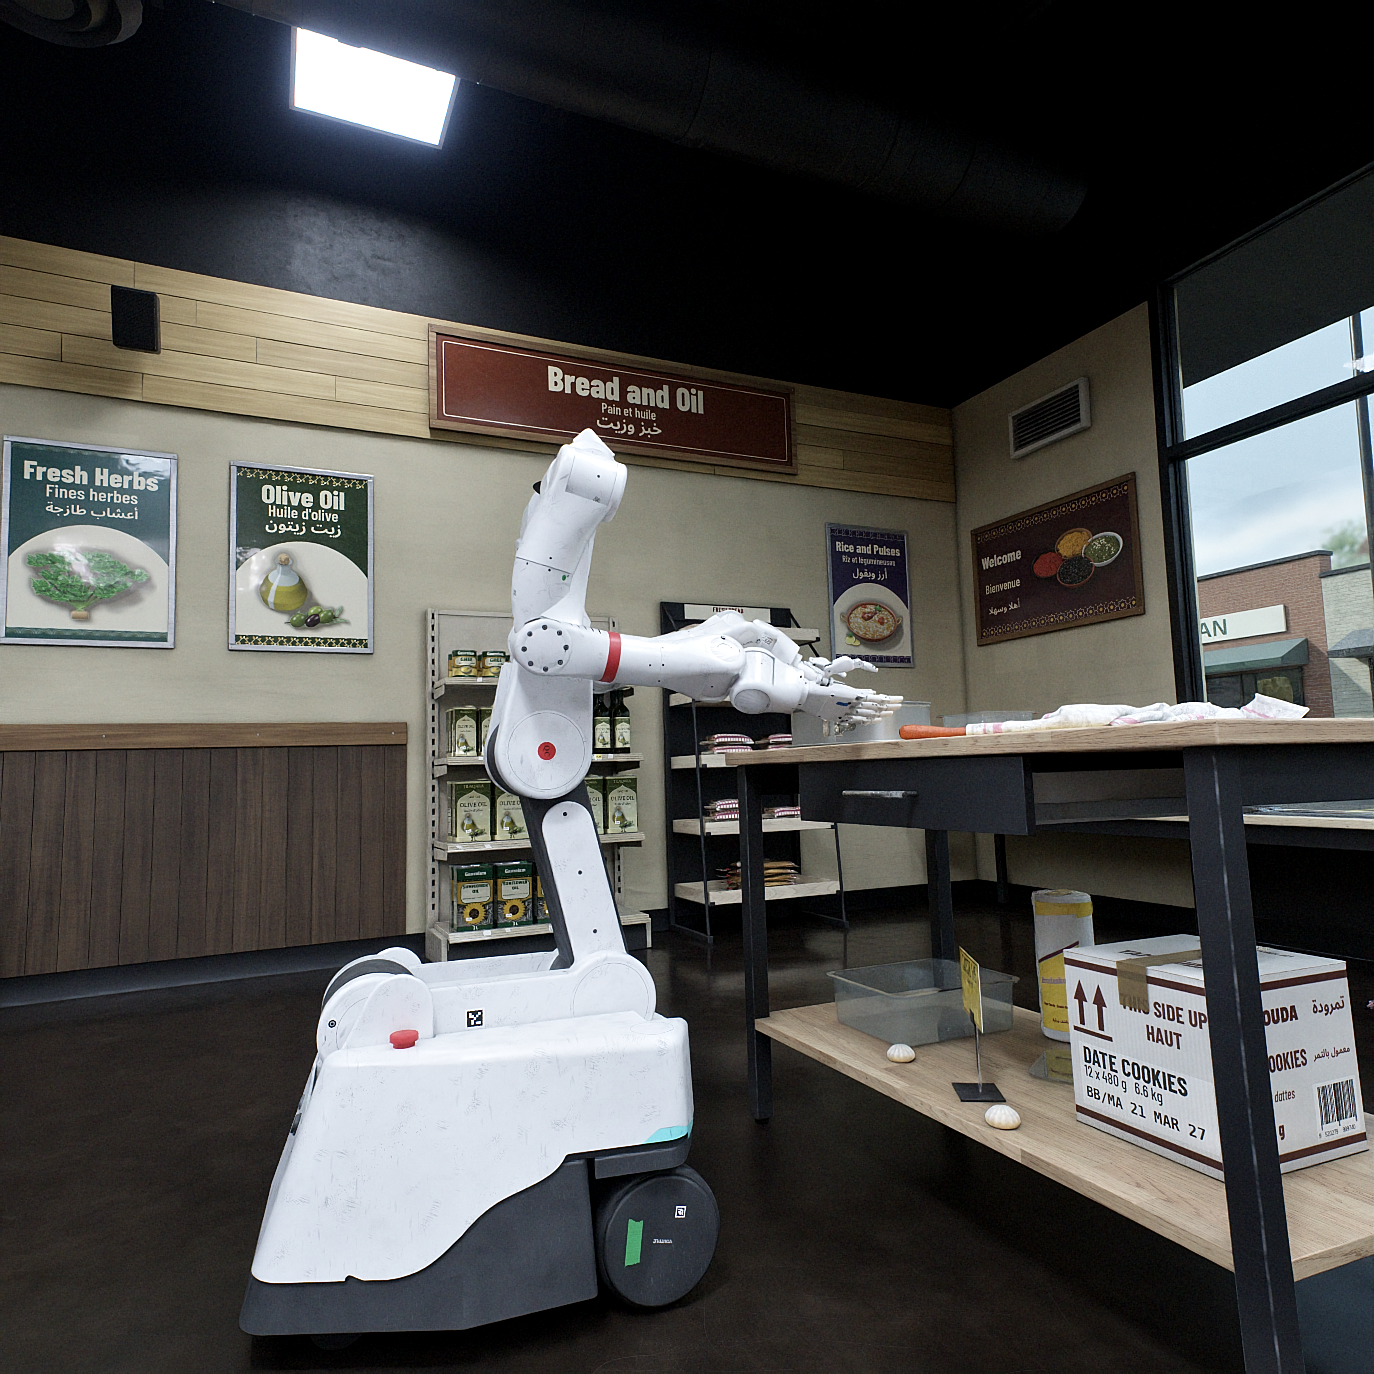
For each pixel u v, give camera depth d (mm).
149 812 3658
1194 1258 1449
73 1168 1931
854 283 5398
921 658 5335
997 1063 1683
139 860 3629
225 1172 1869
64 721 3582
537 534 1389
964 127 3781
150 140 3917
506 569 4359
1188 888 4153
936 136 3741
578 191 4713
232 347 3947
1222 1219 1111
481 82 3259
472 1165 1260
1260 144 3933
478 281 4445
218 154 4020
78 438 3696
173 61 3987
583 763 1522
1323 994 1298
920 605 5370
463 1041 1353
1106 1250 1473
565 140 4711
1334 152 3671
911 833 5183
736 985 3296
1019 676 5070
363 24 2982
